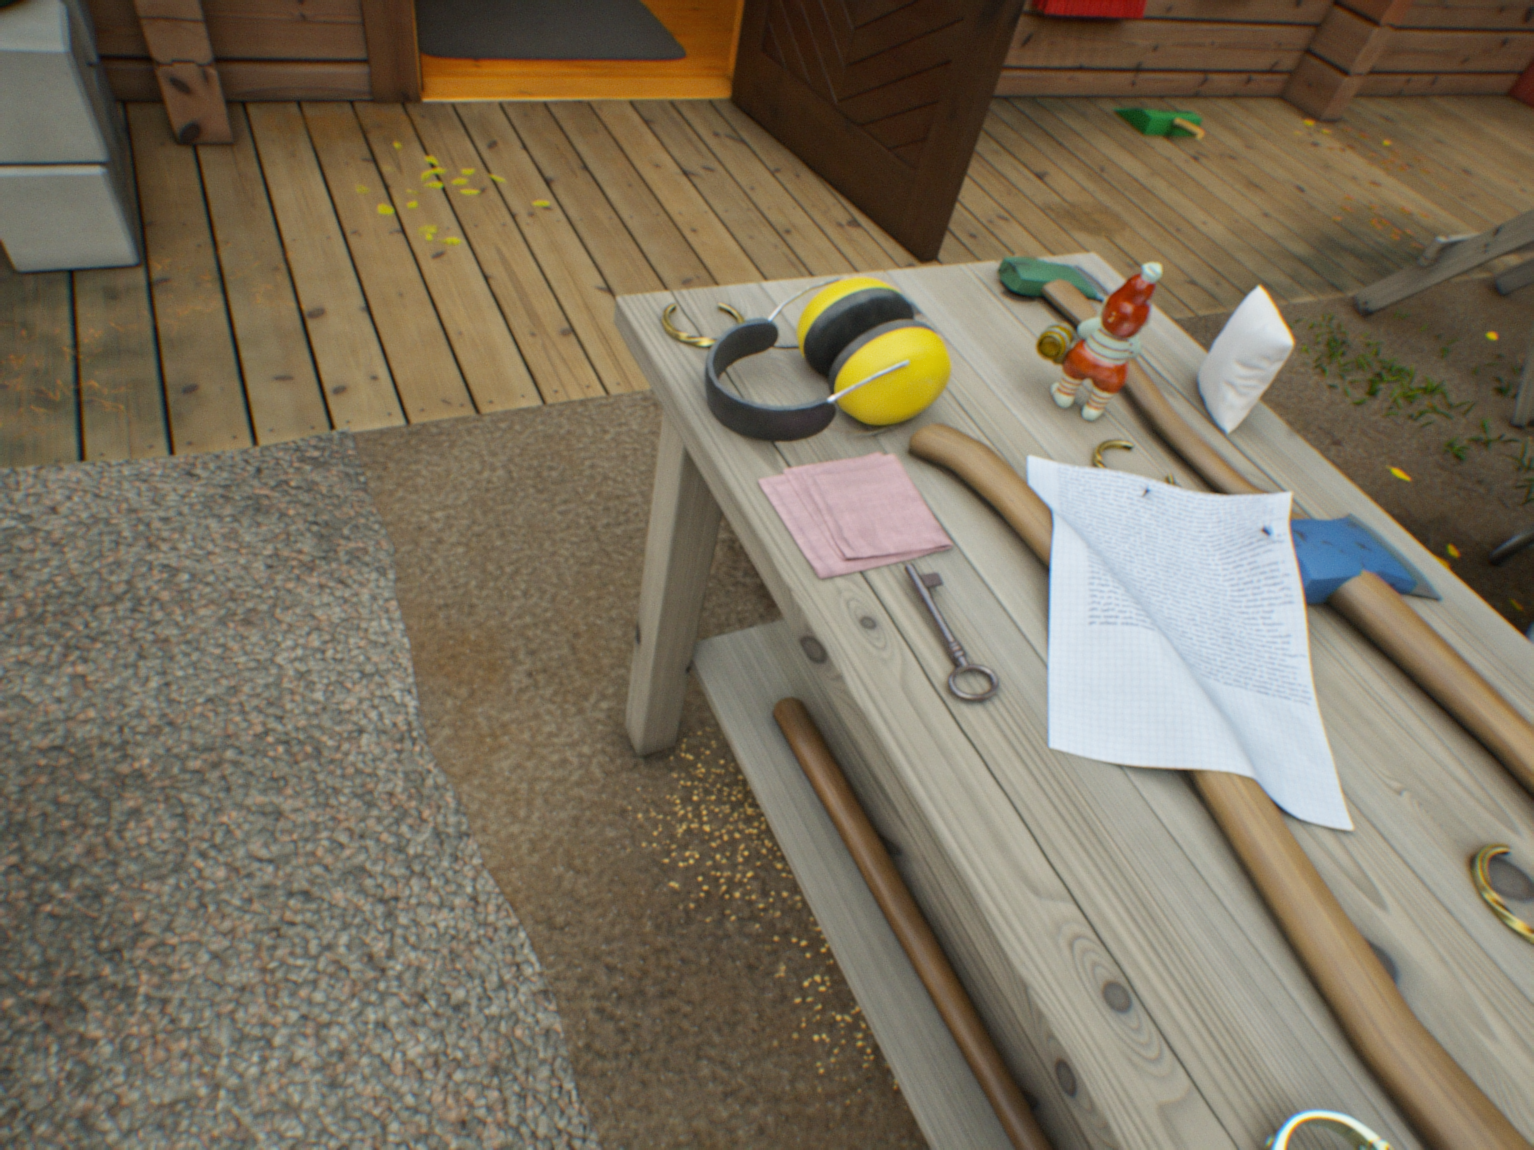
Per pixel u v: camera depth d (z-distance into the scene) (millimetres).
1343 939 514
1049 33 3035
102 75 1937
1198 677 646
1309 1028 504
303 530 1427
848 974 949
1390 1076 479
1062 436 811
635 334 801
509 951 1089
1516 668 725
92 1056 948
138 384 1565
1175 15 3194
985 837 544
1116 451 812
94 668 1219
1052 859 542
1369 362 2389
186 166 2005
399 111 2330
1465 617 754
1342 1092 484
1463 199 3326
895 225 2328
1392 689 685
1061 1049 477
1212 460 792
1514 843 612
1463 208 3269
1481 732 649
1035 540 688
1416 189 3308
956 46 2000
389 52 2261
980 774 571
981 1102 888
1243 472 827
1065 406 836
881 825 1060
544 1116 987
